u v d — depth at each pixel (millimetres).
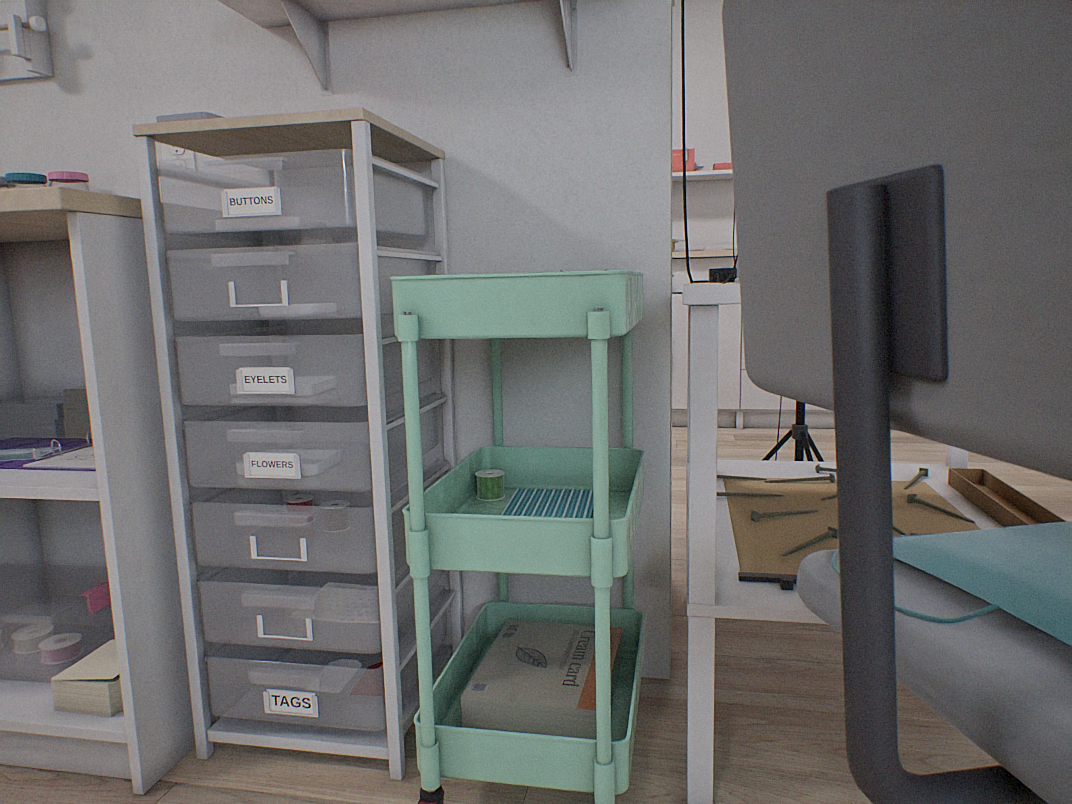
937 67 339
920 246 356
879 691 416
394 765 1184
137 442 1152
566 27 1260
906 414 396
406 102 1397
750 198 537
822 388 475
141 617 1163
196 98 1475
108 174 1536
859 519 402
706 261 3796
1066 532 583
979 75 315
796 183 472
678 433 3835
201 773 1218
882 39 373
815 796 1126
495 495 1333
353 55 1402
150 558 1181
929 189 346
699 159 4284
